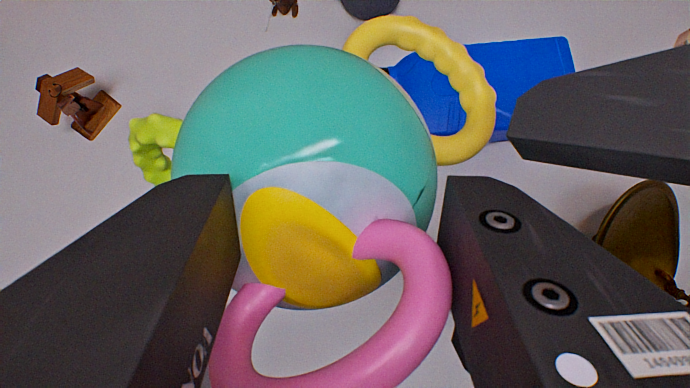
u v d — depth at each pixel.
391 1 0.486
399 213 0.115
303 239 0.109
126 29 0.517
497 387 0.068
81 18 0.517
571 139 0.097
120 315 0.062
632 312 0.064
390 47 0.528
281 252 0.111
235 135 0.107
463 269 0.087
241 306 0.115
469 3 0.540
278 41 0.523
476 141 0.153
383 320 0.482
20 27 0.512
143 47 0.515
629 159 0.096
